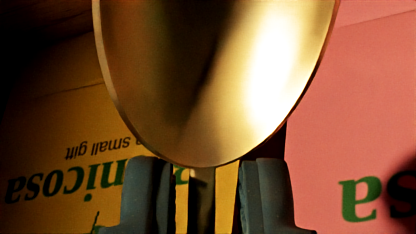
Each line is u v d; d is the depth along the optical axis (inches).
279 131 13.47
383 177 9.93
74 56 14.90
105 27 6.05
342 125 10.69
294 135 10.98
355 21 11.56
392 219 9.55
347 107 10.80
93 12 5.94
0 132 14.83
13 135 14.59
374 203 9.80
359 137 10.44
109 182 12.65
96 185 12.76
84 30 15.17
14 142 14.47
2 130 14.84
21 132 14.51
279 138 13.42
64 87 14.57
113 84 6.24
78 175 13.09
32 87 15.08
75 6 14.56
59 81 14.73
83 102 14.04
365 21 11.47
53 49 15.38
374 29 11.27
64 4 14.55
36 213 13.15
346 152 10.42
